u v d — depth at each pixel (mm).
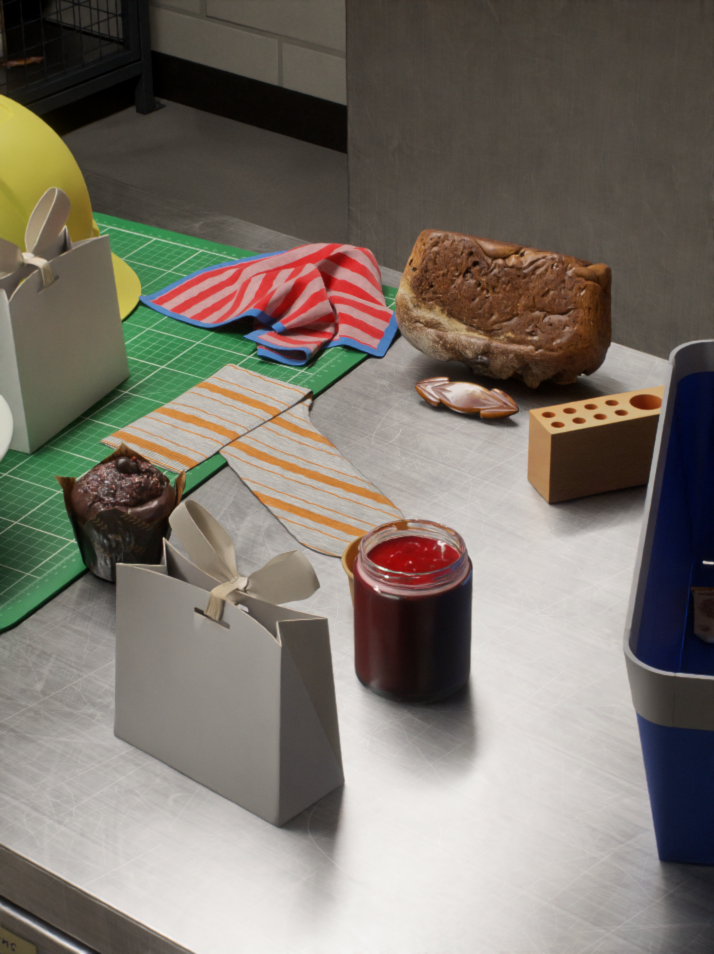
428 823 1389
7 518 1687
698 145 3115
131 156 4640
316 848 1369
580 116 3219
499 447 1779
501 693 1502
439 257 1845
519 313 1825
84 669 1529
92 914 1343
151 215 2159
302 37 4596
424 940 1300
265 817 1390
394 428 1806
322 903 1327
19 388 1755
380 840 1375
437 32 3319
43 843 1375
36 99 4569
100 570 1614
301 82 4646
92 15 4946
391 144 3458
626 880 1343
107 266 1825
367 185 3521
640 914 1317
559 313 1816
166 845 1373
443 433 1798
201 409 1818
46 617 1582
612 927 1308
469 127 3351
